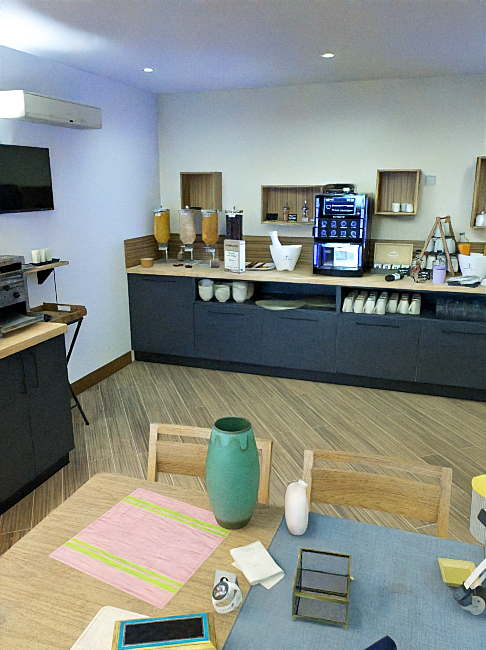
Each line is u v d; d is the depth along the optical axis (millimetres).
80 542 1441
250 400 4272
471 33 3142
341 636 1139
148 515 1556
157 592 1264
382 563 1356
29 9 2675
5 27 2983
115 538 1456
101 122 4079
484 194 4472
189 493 1667
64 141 3999
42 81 3728
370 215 4641
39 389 2942
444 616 1190
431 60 3840
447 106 4418
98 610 1213
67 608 1219
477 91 4321
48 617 1194
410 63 3935
